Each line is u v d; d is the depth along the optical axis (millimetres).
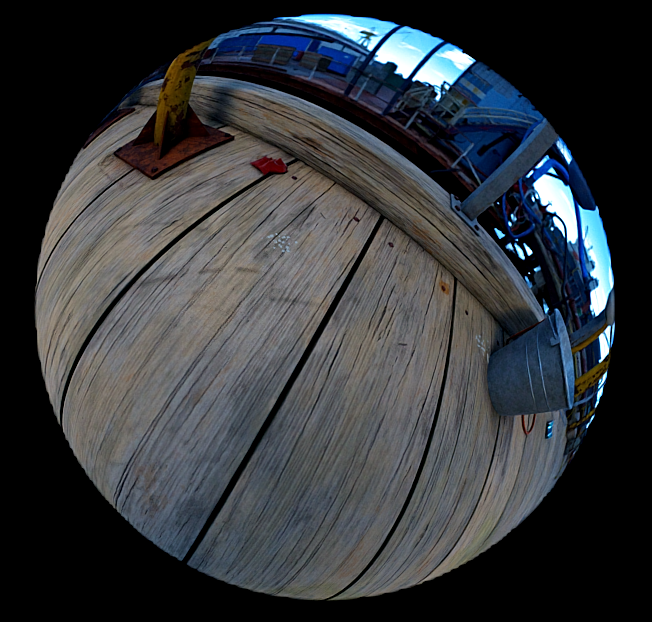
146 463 192
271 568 168
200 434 249
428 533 278
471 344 558
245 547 183
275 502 243
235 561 155
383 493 302
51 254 183
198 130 453
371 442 338
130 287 293
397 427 368
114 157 341
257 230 427
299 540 219
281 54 4766
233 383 299
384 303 479
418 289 549
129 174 351
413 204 555
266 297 376
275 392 317
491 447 440
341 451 314
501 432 479
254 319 352
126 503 125
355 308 441
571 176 190
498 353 545
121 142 368
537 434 584
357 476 303
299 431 305
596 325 396
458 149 5679
